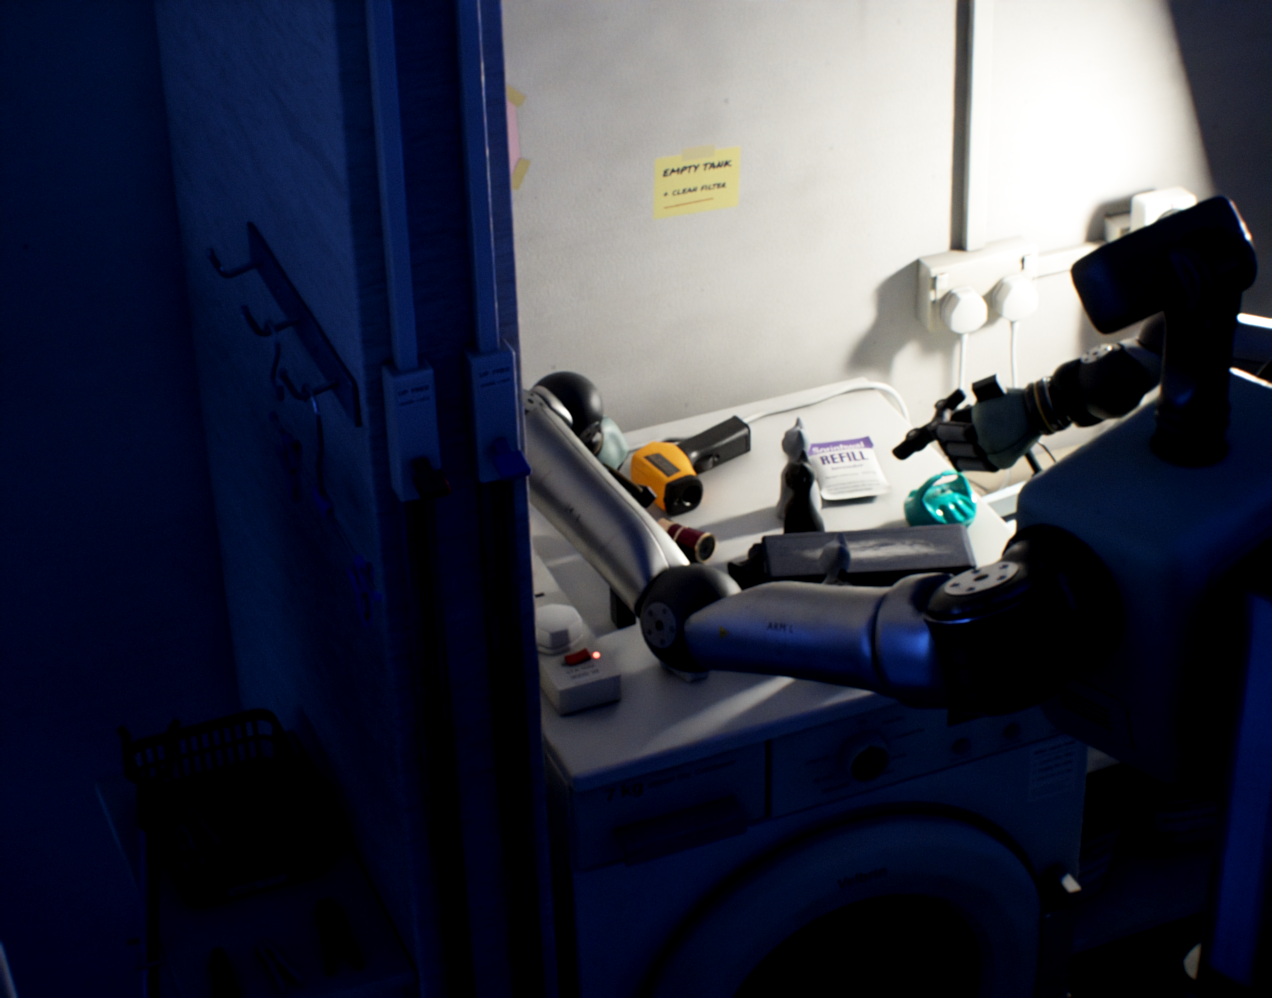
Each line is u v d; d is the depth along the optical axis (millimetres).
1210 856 3514
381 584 2378
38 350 2925
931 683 2306
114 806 2841
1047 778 2964
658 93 3062
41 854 3249
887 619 2330
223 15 2467
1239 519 2311
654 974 2894
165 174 2882
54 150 2819
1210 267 2267
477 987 2652
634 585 2553
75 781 3217
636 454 3103
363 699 2556
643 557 2560
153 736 2817
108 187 2864
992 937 2990
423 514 2354
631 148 3084
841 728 2805
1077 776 2981
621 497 2604
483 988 2655
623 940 2842
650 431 3224
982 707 2279
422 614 2394
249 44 2390
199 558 3132
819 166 3191
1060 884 3014
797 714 2761
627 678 2820
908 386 3400
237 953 2645
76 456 3006
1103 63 3272
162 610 3147
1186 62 3319
